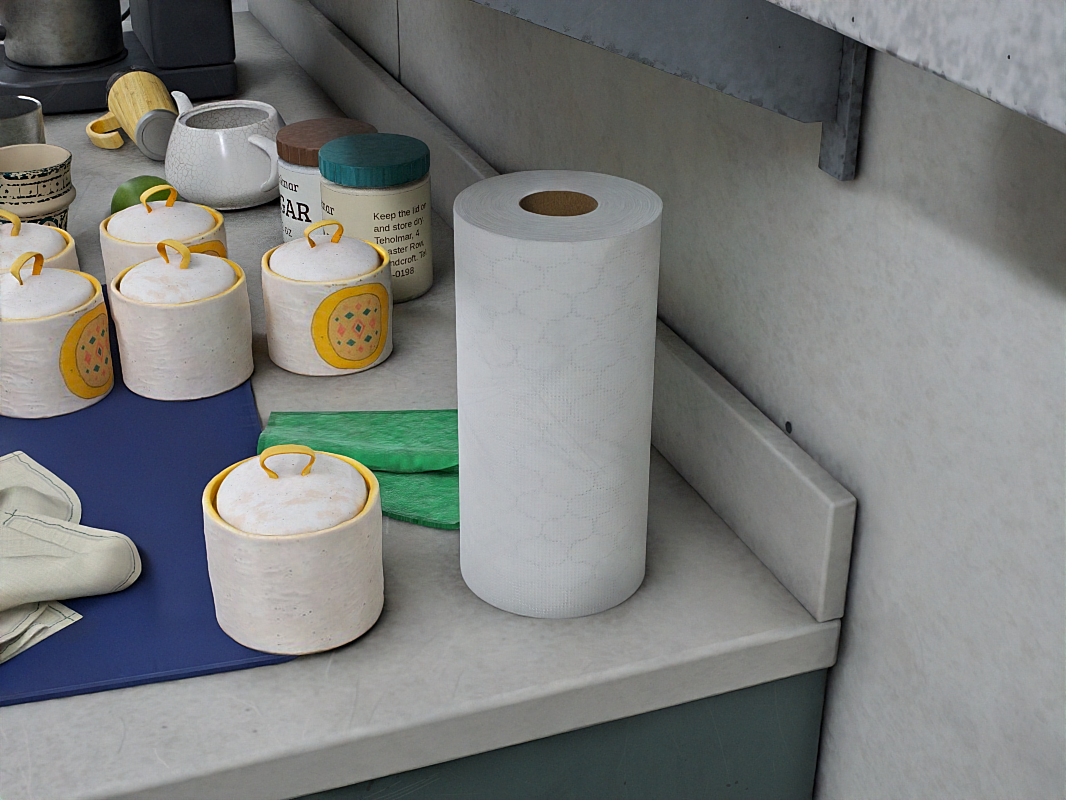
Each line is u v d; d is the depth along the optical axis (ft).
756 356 3.075
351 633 2.768
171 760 2.507
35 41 5.671
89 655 2.735
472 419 2.760
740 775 3.002
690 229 3.266
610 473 2.752
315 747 2.554
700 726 2.902
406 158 4.023
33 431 3.479
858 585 2.837
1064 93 1.385
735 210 3.058
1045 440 2.250
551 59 3.862
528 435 2.694
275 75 6.191
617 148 3.562
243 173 4.675
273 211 4.792
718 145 3.082
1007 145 2.222
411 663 2.743
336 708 2.630
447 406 3.626
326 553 2.659
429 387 3.714
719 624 2.852
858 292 2.674
